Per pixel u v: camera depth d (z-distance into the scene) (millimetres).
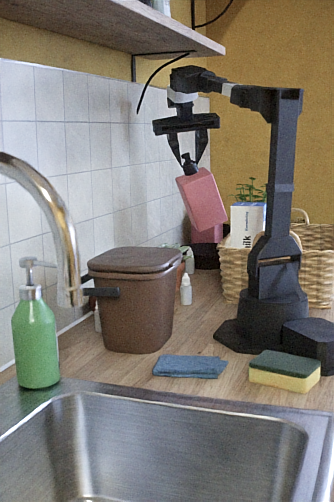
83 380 879
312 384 838
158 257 1001
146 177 1477
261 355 889
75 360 970
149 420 811
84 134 1155
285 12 1832
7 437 718
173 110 1642
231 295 1278
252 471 768
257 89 939
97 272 962
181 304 1283
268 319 995
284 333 957
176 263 989
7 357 944
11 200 934
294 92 959
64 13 876
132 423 822
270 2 1841
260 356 885
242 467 772
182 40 1173
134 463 830
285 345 958
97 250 1239
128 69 1357
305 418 743
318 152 1892
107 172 1264
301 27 1825
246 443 766
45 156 1023
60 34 1058
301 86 1866
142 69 1437
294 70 1863
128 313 971
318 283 1210
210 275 1541
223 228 1852
